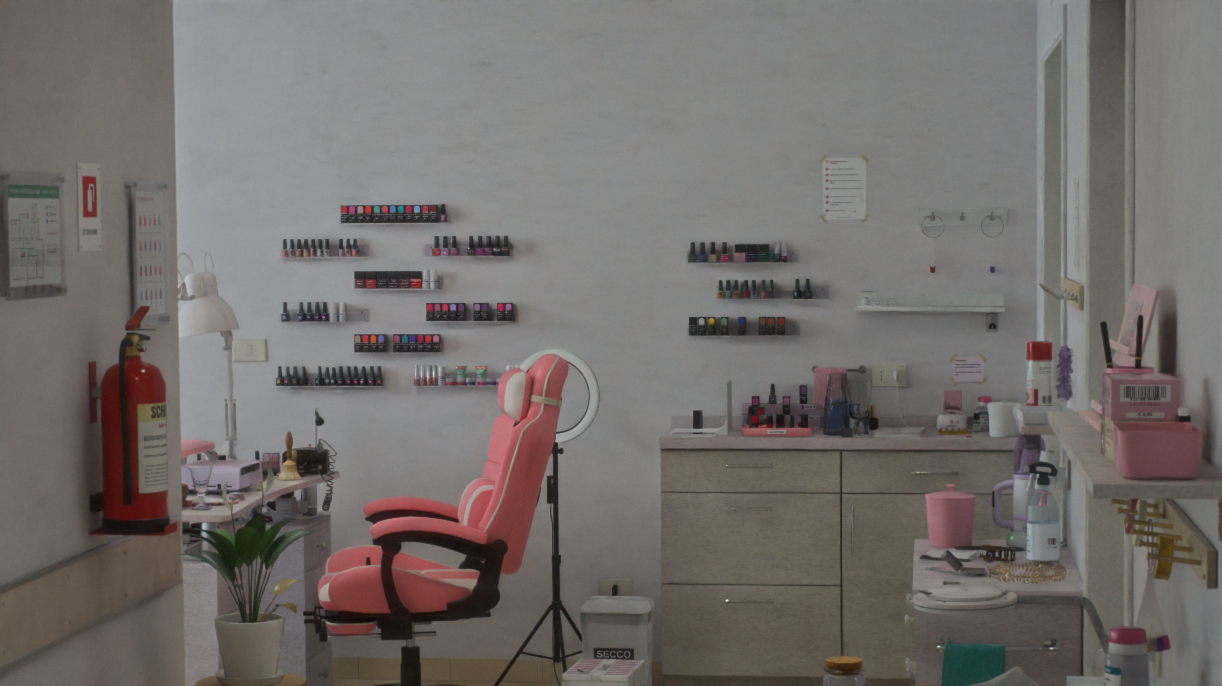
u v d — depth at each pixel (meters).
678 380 8.491
